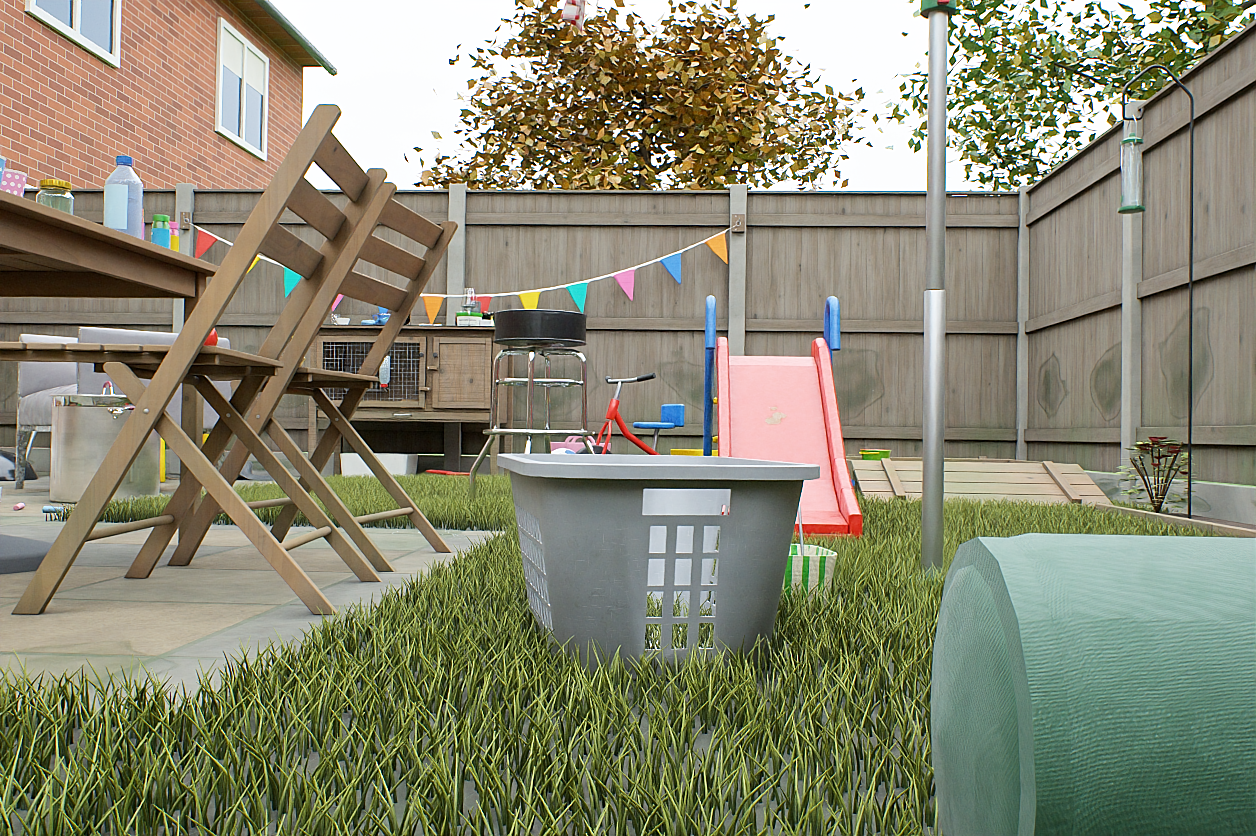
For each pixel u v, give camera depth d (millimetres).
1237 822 551
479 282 6986
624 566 1360
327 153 1953
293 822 870
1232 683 569
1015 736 584
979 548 676
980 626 639
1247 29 4024
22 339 5176
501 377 6587
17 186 2204
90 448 4304
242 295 7078
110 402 4327
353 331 6406
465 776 981
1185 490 4482
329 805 786
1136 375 5005
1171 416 4678
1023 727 577
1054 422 6206
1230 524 3783
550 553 1401
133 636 1620
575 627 1388
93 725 1020
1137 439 4978
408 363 6874
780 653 1341
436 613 1649
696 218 6888
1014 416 6769
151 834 796
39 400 5026
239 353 1953
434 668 1440
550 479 1370
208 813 887
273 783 891
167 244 2765
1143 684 570
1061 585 614
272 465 2227
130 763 901
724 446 3551
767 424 3728
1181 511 4376
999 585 629
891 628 1634
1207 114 4387
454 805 825
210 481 1826
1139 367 5005
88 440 4303
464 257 6981
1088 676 574
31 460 7116
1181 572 621
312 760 1033
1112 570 623
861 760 1061
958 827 661
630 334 6920
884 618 1753
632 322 6899
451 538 3169
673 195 6922
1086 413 5699
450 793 882
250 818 826
